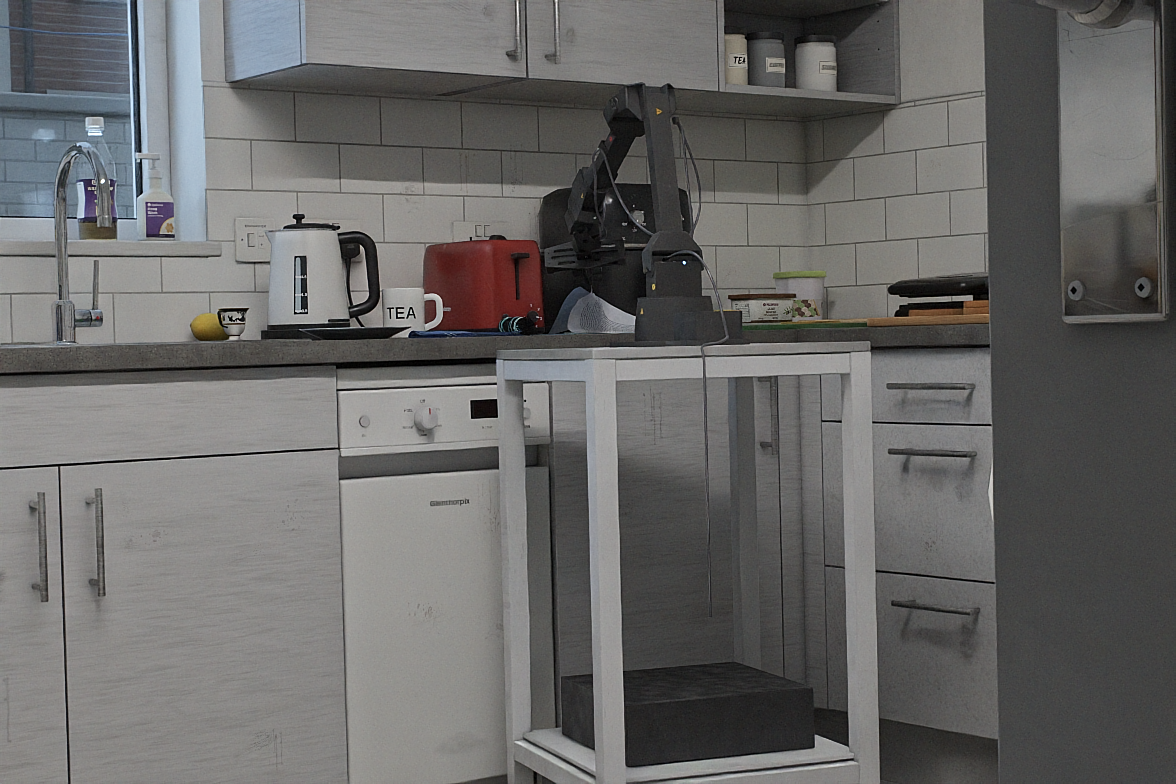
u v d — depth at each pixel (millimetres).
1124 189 634
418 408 3586
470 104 4360
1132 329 643
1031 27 671
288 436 3433
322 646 3474
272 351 3389
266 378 3408
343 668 3499
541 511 3756
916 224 4664
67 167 3662
